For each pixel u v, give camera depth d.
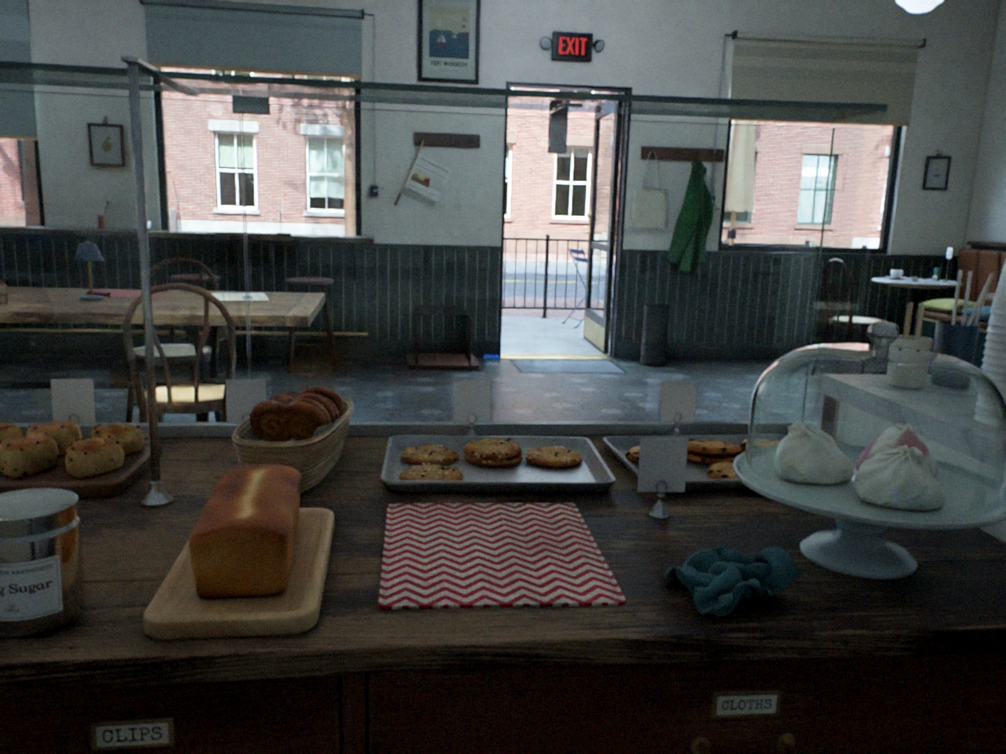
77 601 0.832
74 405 1.408
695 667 0.861
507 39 6.563
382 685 0.822
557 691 0.847
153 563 0.967
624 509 1.183
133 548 1.007
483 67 6.582
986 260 6.778
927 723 0.907
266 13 6.304
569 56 6.601
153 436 1.135
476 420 1.497
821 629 0.859
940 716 0.907
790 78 6.863
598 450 1.470
